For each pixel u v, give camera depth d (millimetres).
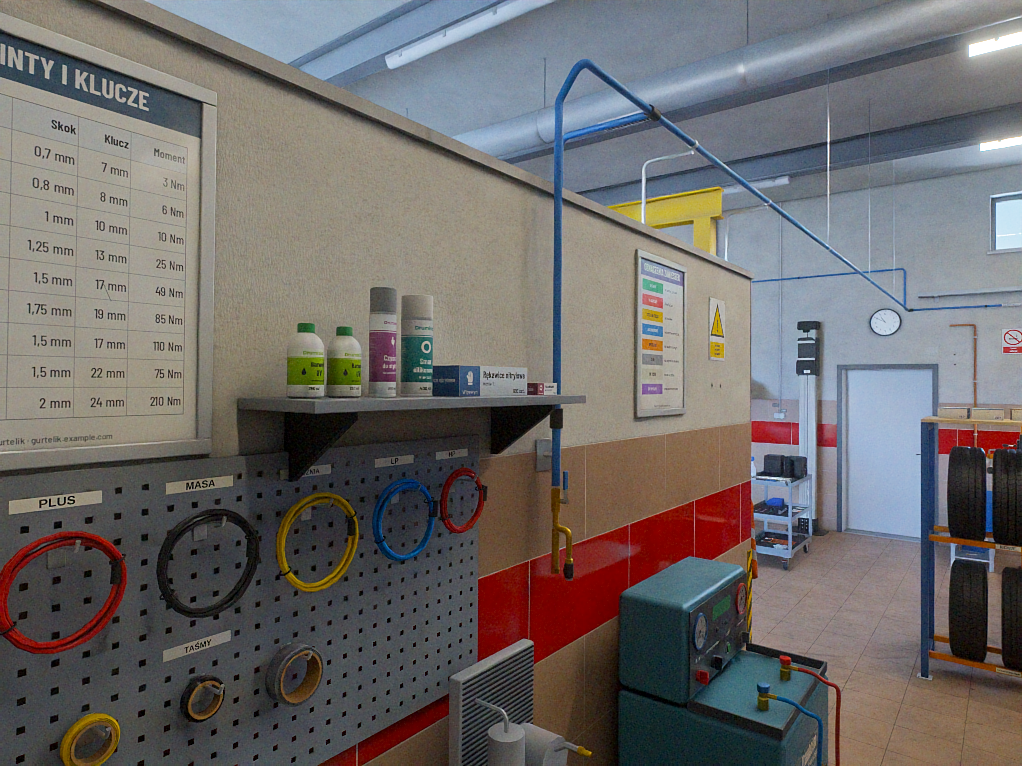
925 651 4075
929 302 7582
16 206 864
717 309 2957
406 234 1433
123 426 967
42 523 876
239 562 1116
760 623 4986
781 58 3703
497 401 1329
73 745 880
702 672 1919
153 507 989
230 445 1108
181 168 1036
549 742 1484
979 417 4075
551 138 4773
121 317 966
